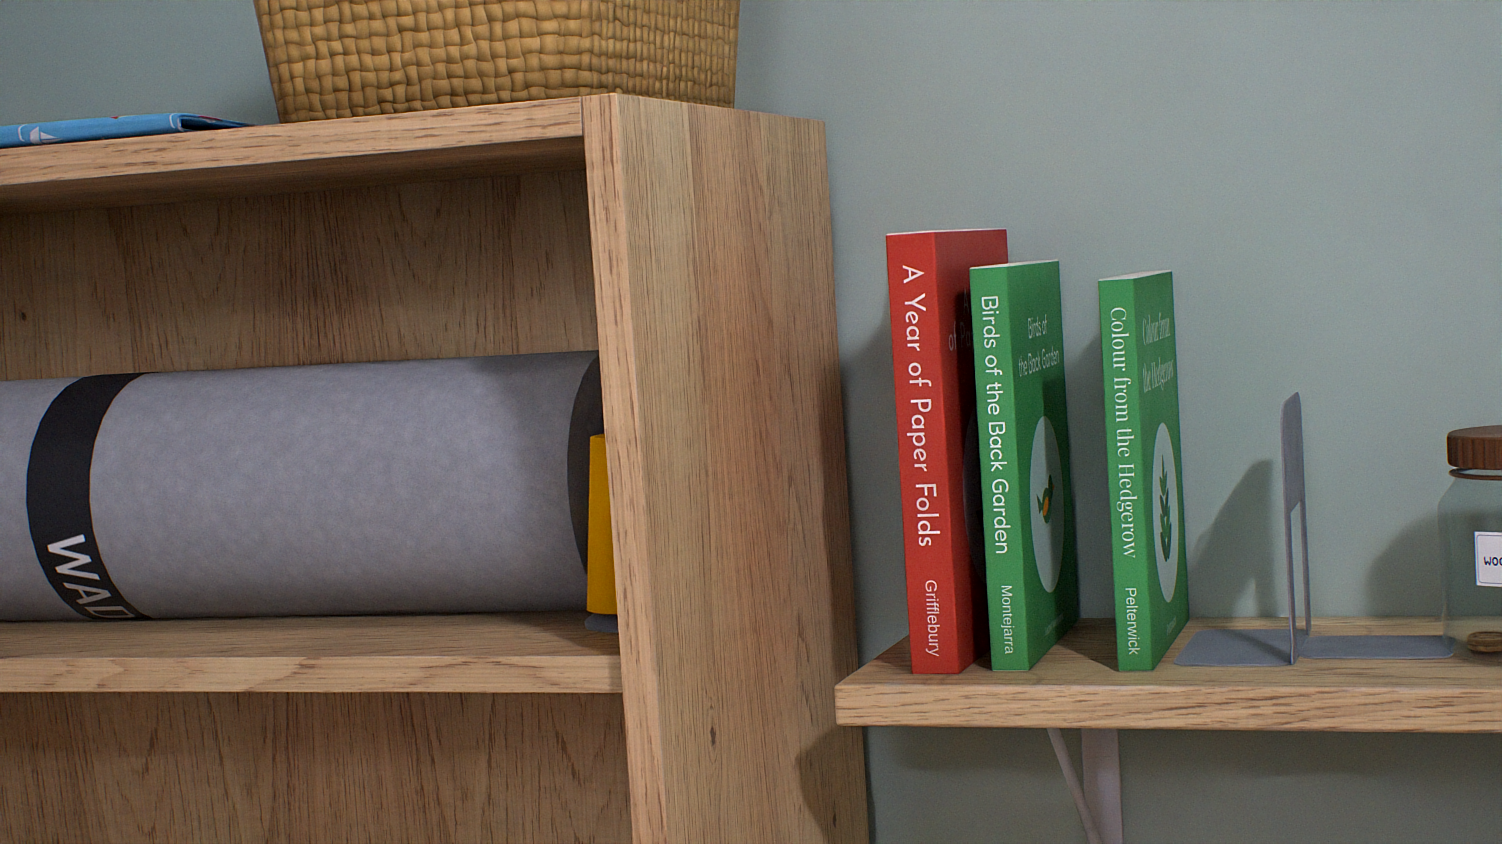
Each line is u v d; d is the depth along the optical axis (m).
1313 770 1.261
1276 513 1.253
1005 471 1.134
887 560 1.333
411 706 1.408
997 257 1.250
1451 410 1.217
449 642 1.108
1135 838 1.299
